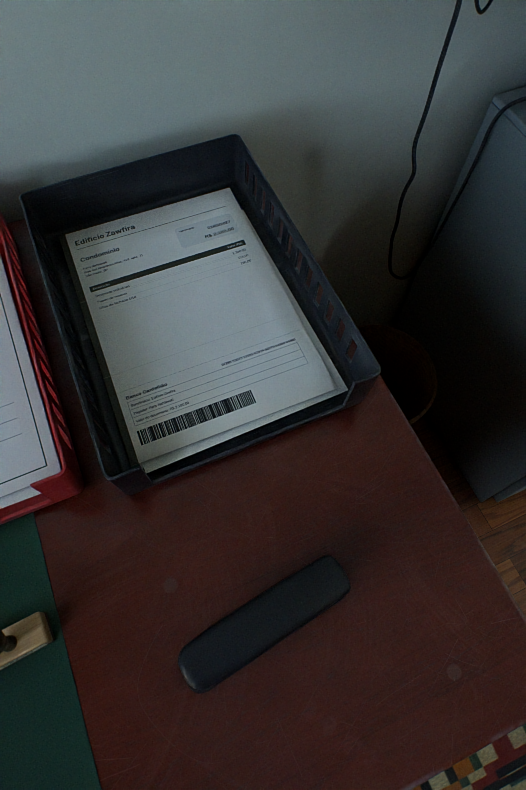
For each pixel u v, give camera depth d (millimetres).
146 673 401
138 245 577
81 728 383
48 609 420
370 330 1122
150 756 377
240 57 579
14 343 521
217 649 357
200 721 387
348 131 738
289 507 461
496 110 768
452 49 689
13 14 458
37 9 462
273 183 765
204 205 605
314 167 771
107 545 444
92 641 410
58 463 465
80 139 584
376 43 634
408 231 1022
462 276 989
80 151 596
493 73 755
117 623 417
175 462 474
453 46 685
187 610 422
